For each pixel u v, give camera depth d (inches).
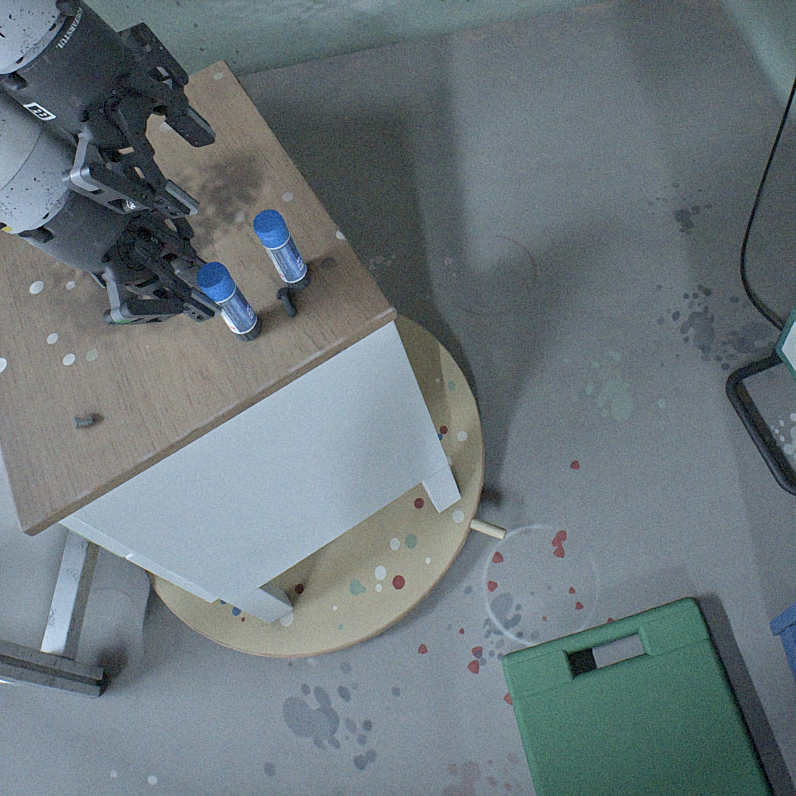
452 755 38.38
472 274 57.01
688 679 37.78
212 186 32.17
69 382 27.26
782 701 37.40
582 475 46.70
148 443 25.34
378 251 59.59
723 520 43.68
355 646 42.52
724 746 35.59
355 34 72.95
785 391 47.82
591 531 44.55
